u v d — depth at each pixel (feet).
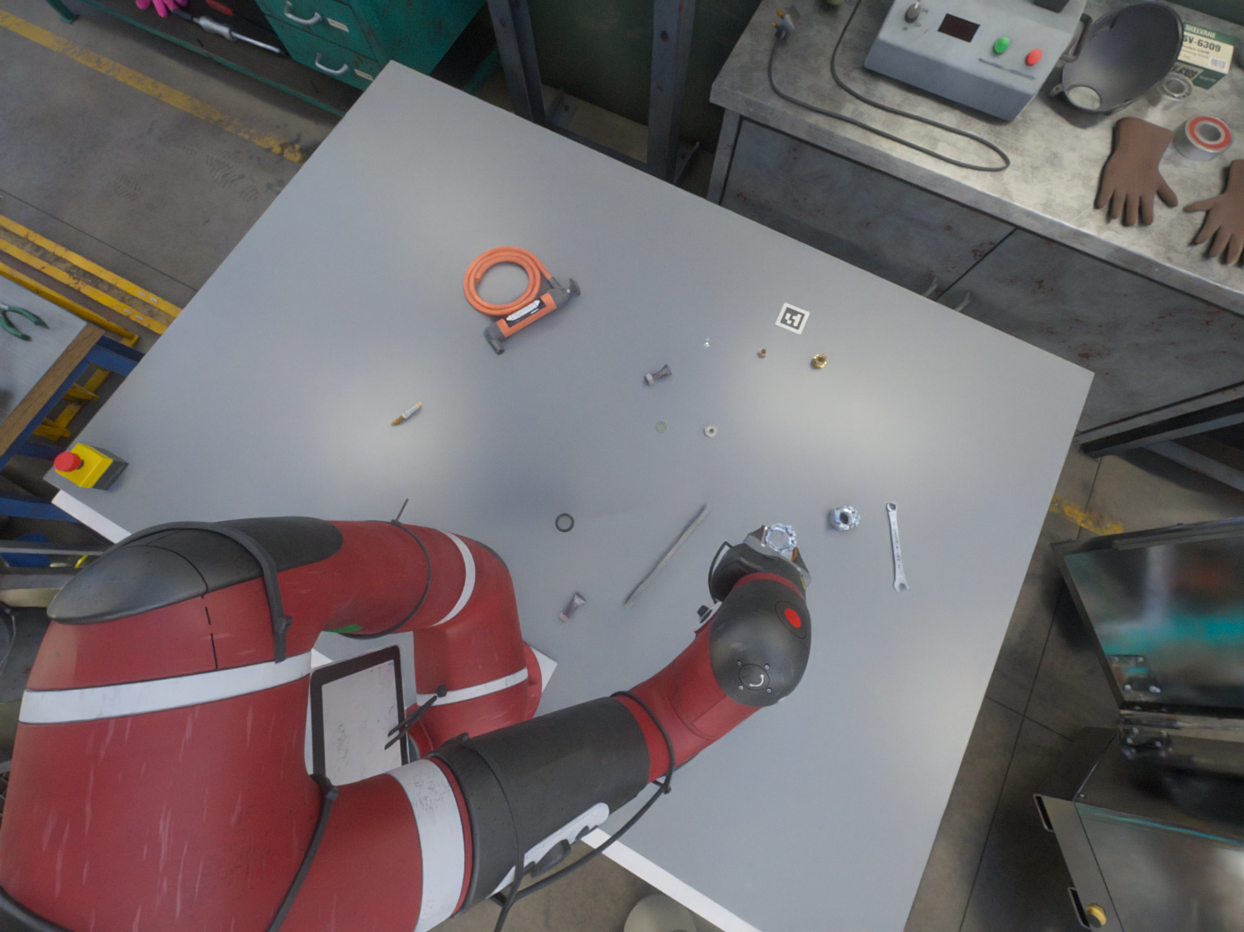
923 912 4.627
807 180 3.928
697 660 1.483
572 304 3.584
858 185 3.759
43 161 6.715
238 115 6.879
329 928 0.732
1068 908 4.628
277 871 0.704
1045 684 5.087
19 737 0.624
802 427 3.353
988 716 5.019
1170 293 3.380
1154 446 5.096
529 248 3.696
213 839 0.647
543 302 3.444
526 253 3.625
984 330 3.515
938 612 3.064
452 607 1.596
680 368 3.460
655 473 3.283
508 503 3.242
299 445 3.344
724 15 5.098
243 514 3.235
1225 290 3.066
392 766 1.581
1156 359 3.879
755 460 3.300
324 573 0.893
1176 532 4.258
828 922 2.687
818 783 2.846
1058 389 3.406
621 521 3.209
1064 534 5.446
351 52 5.022
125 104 6.937
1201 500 5.526
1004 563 3.132
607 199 3.795
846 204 3.955
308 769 1.211
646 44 5.762
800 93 3.416
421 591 1.316
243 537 0.778
